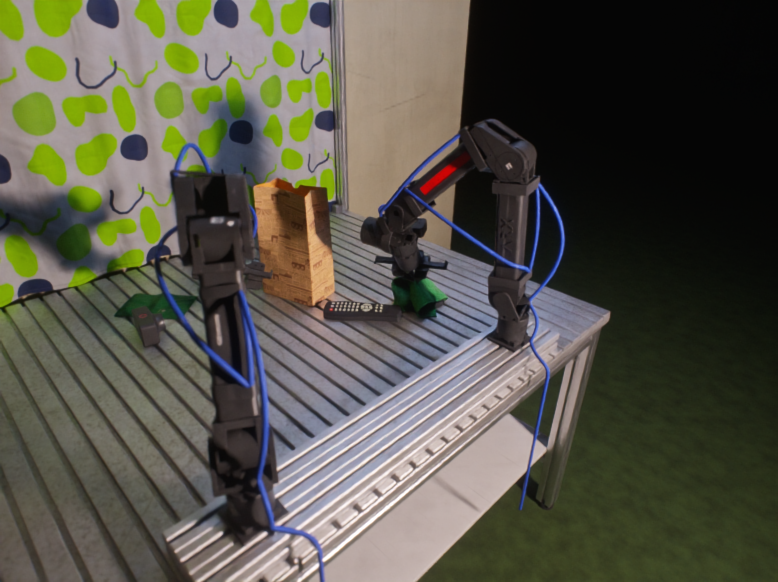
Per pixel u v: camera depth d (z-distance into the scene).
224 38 1.409
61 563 0.670
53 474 0.797
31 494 0.764
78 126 1.238
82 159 1.268
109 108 1.260
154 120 1.342
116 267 1.425
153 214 1.447
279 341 1.130
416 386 0.936
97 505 0.749
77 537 0.703
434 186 0.978
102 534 0.721
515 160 0.870
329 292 1.313
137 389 0.978
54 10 1.128
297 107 1.627
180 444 0.856
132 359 1.062
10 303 1.310
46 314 1.213
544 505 1.587
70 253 1.301
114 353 1.080
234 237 0.622
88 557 0.678
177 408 0.933
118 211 1.366
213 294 0.618
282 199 1.191
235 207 0.639
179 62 1.343
